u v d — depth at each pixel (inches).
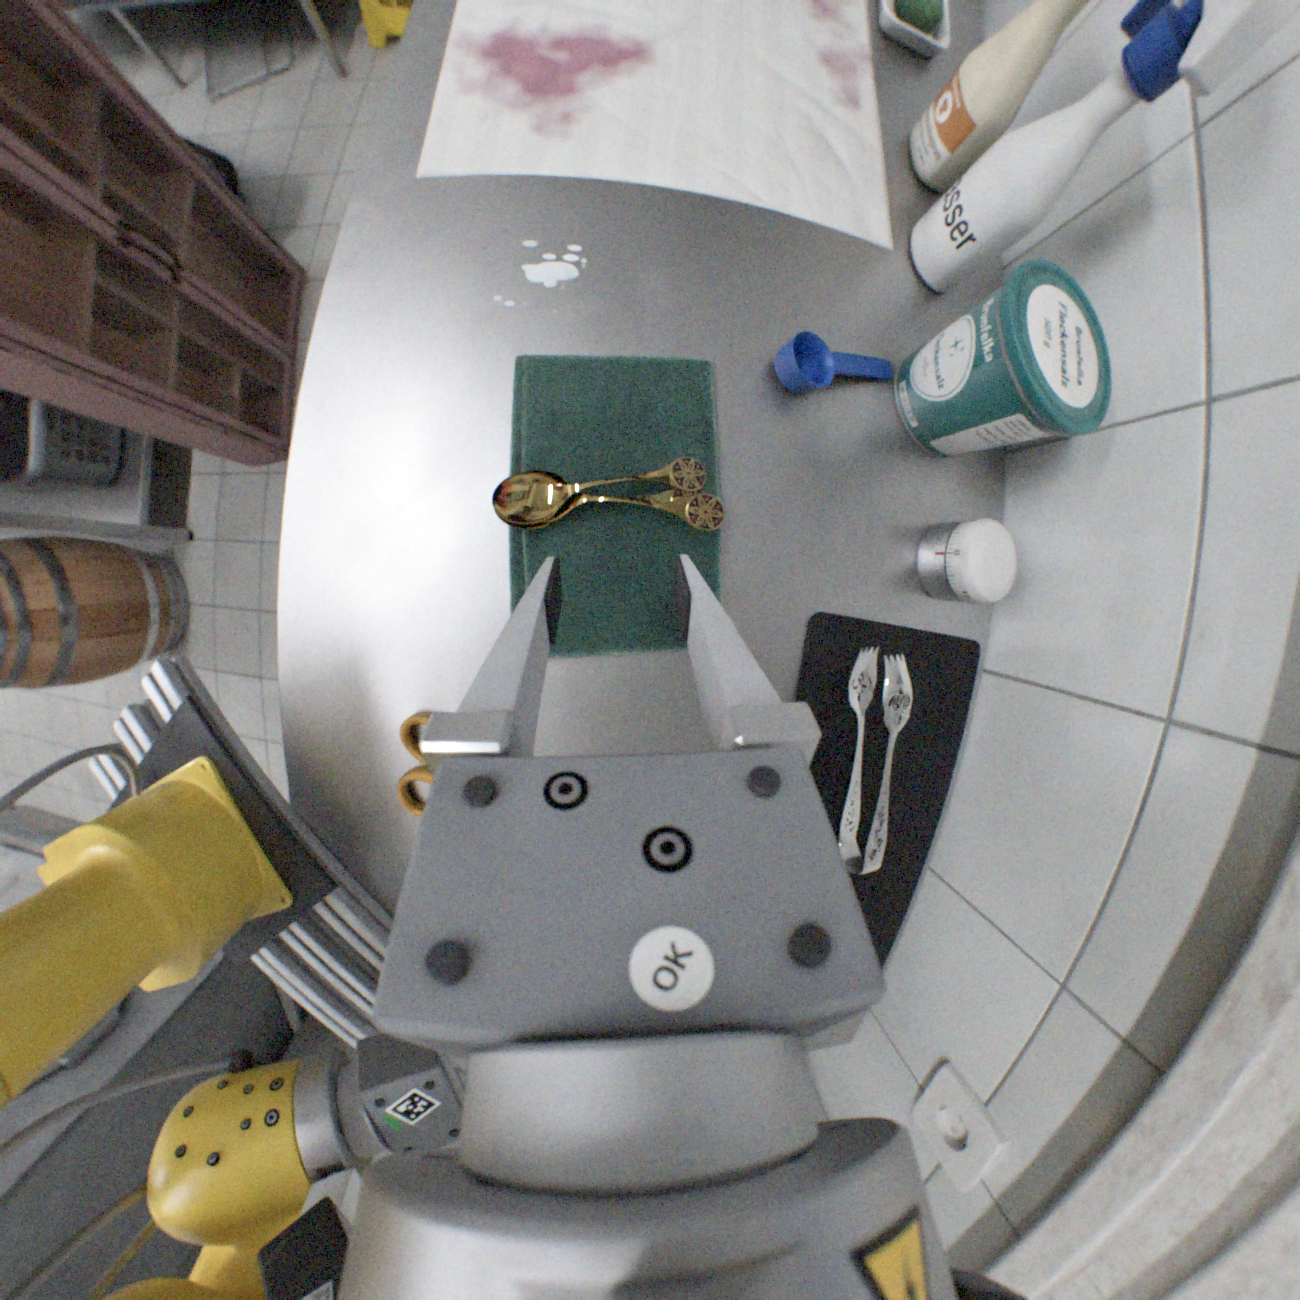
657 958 2.07
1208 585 6.07
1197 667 6.28
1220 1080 3.77
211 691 40.59
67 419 25.41
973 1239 7.32
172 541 36.78
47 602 21.02
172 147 15.79
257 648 40.96
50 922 4.26
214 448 29.83
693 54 8.34
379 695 10.73
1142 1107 4.76
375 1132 5.90
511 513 9.43
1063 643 10.19
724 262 10.00
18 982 3.40
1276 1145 4.14
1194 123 4.51
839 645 12.18
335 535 9.86
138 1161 18.12
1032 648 11.36
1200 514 6.20
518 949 2.07
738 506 11.26
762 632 11.92
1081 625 9.58
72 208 11.57
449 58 7.40
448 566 10.49
